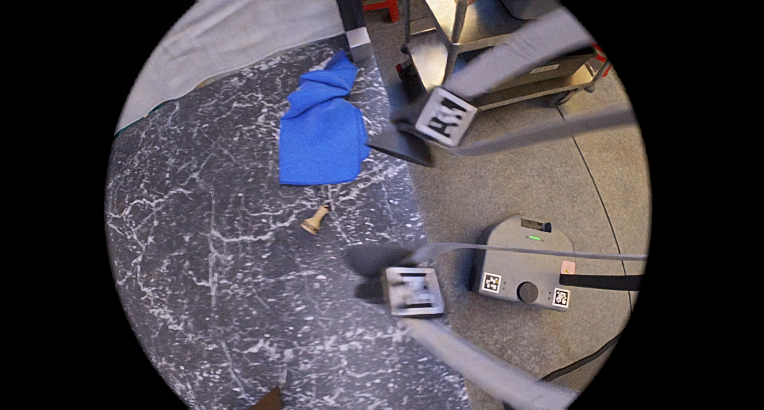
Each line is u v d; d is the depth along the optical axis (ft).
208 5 1.011
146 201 1.349
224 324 1.121
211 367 1.079
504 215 3.298
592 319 2.835
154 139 1.454
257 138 1.329
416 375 0.976
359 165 1.209
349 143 1.239
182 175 1.348
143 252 1.273
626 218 3.045
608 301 2.849
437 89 0.304
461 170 3.511
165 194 1.336
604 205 3.139
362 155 1.222
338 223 1.164
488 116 3.646
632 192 3.106
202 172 1.331
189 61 1.324
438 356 0.983
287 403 1.006
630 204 3.076
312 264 1.135
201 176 1.325
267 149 1.304
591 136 3.377
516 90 2.931
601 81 3.553
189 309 1.159
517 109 3.616
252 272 1.162
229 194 1.274
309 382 1.018
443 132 0.333
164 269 1.229
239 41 1.296
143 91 1.358
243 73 1.462
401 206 1.145
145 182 1.383
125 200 1.383
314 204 1.200
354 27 1.297
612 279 1.756
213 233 1.235
